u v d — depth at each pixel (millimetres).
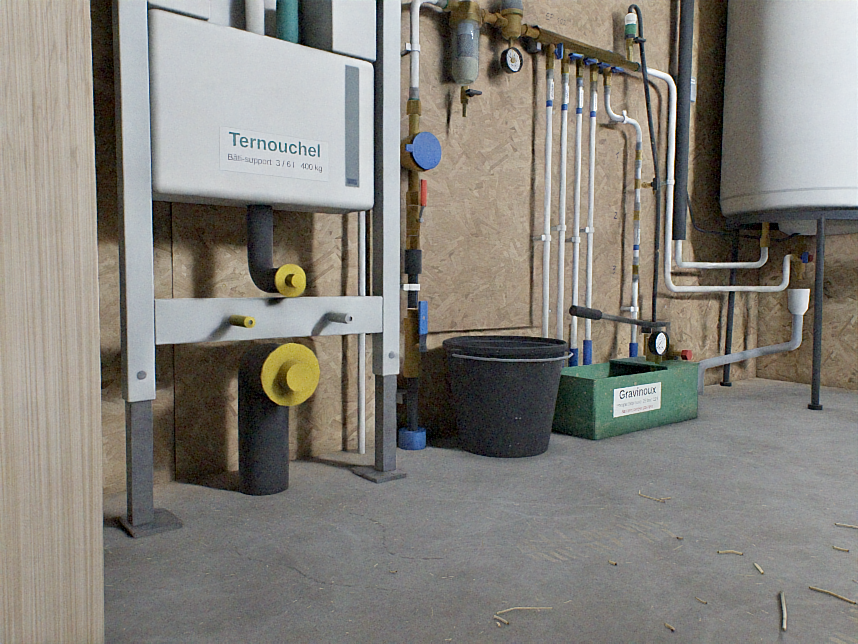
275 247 1368
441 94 1591
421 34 1546
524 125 1769
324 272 1441
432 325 1610
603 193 1988
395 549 955
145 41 991
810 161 1990
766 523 1073
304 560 917
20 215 611
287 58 1146
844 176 1968
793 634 741
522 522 1064
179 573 877
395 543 977
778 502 1175
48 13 617
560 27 1834
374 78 1274
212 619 760
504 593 825
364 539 991
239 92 1097
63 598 650
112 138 1170
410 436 1498
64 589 650
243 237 1325
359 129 1241
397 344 1301
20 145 609
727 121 2227
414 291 1498
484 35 1666
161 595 817
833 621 770
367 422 1530
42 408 630
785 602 813
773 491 1235
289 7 1209
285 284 1108
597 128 1955
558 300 1817
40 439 630
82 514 655
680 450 1521
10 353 612
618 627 749
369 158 1257
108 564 904
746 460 1444
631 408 1680
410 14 1468
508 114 1731
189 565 901
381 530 1026
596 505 1147
